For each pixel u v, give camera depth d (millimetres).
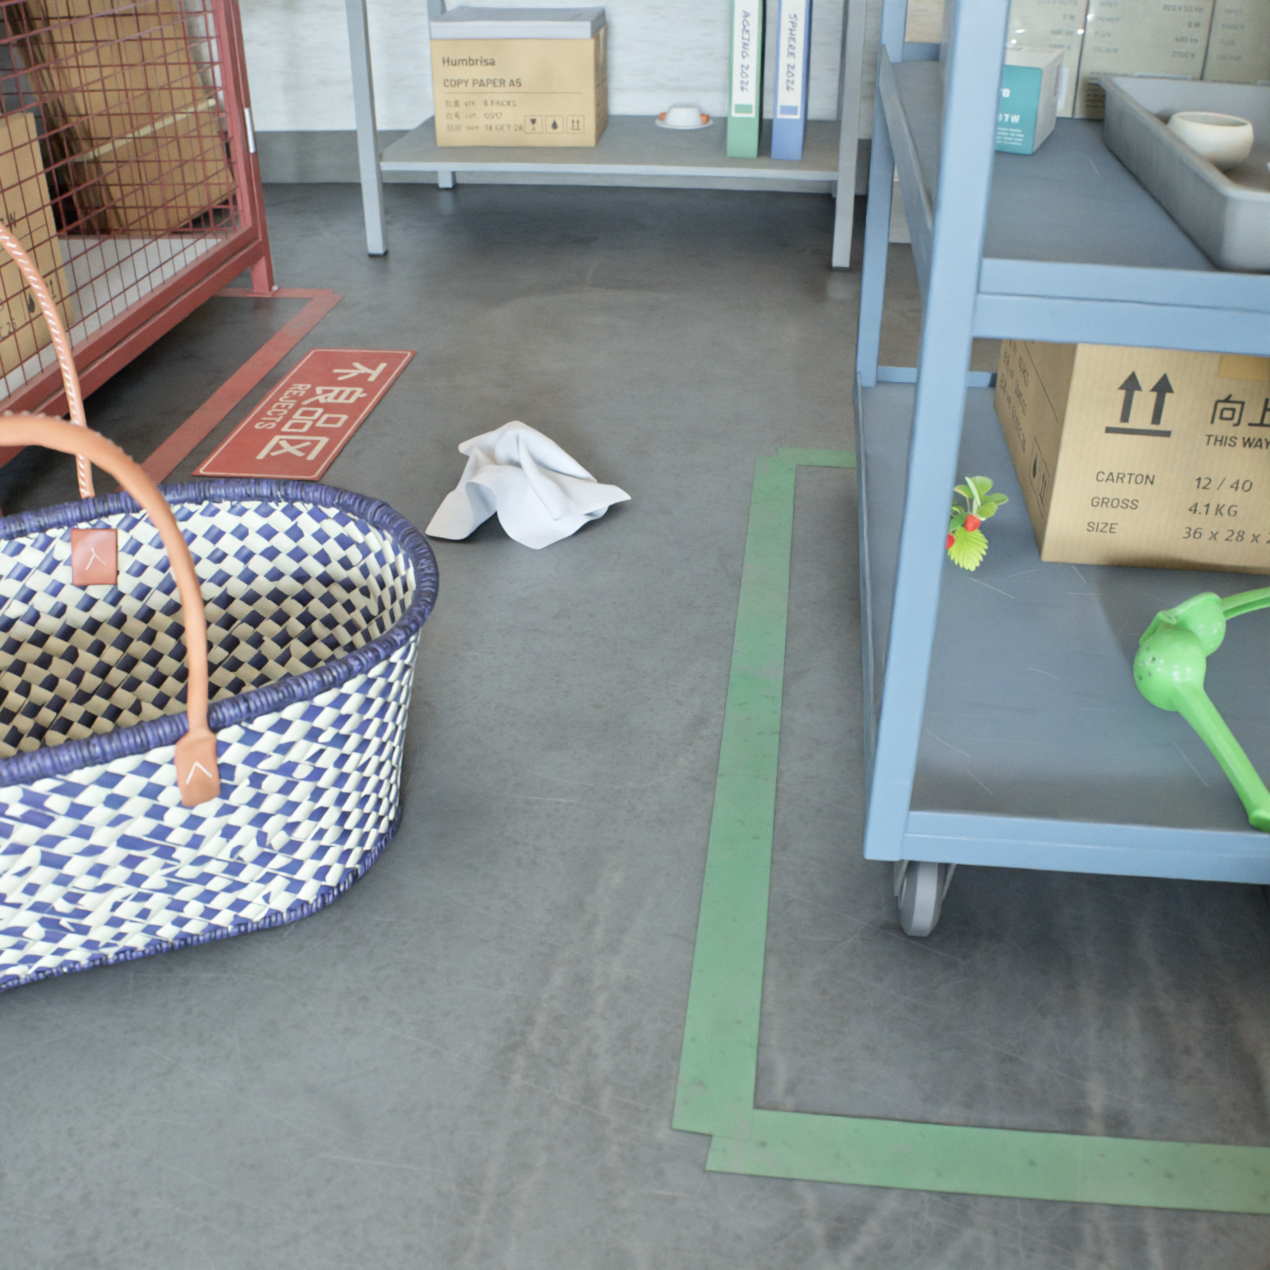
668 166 2317
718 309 2160
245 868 932
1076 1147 807
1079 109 1047
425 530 1511
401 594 1050
